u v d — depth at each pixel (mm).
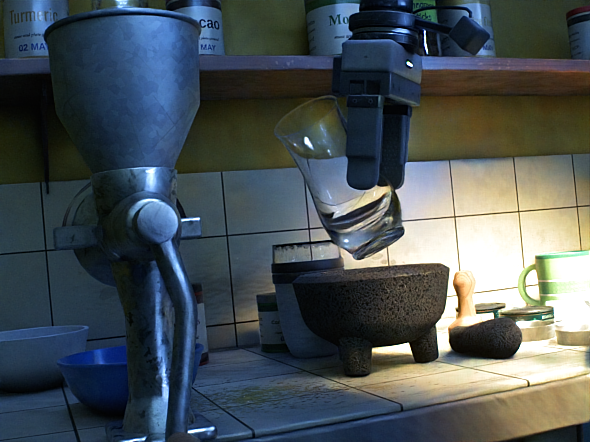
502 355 928
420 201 1434
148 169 663
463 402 754
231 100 1330
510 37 1541
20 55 1084
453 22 1353
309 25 1280
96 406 773
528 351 964
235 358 1156
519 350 980
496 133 1516
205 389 911
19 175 1202
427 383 824
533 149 1545
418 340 947
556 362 867
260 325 1201
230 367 1069
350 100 679
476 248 1472
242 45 1342
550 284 1222
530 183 1524
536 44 1563
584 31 1437
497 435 764
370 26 689
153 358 654
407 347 1107
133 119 644
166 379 657
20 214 1188
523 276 1281
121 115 640
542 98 1560
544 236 1529
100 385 754
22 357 949
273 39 1362
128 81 633
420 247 1430
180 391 596
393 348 1111
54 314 1199
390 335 891
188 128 697
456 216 1460
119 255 670
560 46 1585
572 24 1458
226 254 1301
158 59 644
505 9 1540
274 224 1333
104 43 630
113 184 659
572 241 1553
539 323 1101
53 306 1199
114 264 660
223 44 1199
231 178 1311
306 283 908
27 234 1191
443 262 1445
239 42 1340
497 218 1492
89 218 749
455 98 1487
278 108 1359
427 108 1464
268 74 1159
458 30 659
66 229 731
